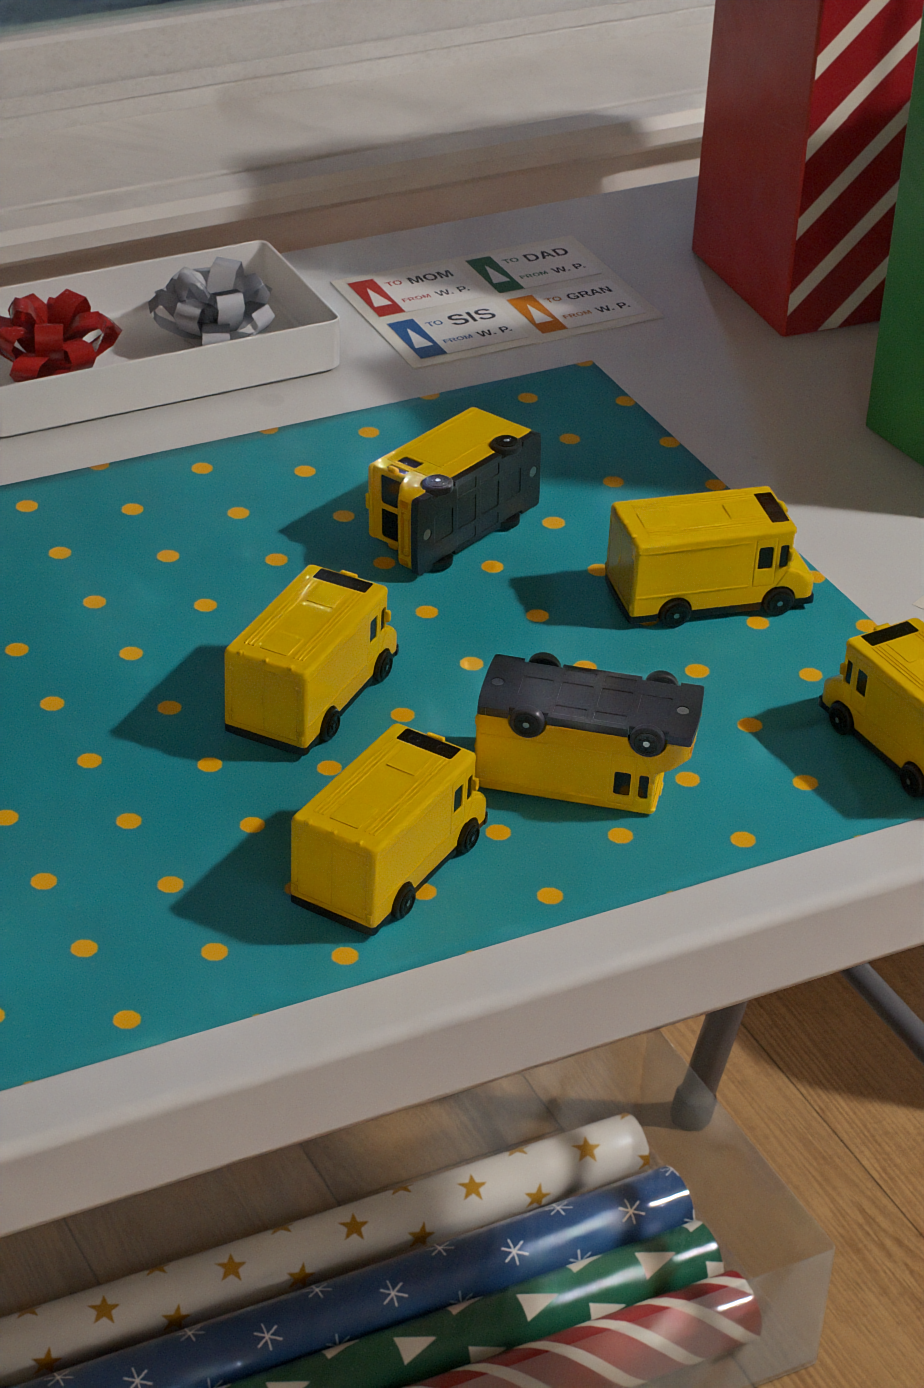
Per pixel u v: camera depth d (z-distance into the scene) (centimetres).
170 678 126.5
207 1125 106.4
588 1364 186.3
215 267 150.0
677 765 117.9
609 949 112.8
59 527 136.2
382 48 177.4
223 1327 186.6
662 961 113.2
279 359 147.5
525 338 153.2
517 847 117.7
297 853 112.2
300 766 121.6
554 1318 190.5
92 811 118.5
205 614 130.7
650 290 158.5
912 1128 212.1
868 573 135.8
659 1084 214.9
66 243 160.5
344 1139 208.8
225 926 112.9
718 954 114.5
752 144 153.3
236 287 149.9
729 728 125.1
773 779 122.2
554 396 148.3
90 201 162.5
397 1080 109.8
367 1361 185.7
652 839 118.5
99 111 170.9
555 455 143.5
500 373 150.2
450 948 112.4
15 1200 103.9
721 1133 210.9
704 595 130.9
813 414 148.0
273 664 119.8
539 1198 201.0
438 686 126.8
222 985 110.1
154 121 171.6
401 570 134.3
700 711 118.7
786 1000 223.2
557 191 176.3
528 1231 194.6
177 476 140.4
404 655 128.7
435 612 131.6
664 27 186.2
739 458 144.0
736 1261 200.5
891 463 144.2
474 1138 209.4
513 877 116.1
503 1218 200.5
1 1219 104.1
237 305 147.8
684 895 115.7
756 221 154.6
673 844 118.3
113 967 110.7
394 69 178.6
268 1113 107.5
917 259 139.7
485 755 119.6
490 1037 110.9
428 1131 209.8
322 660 120.4
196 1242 199.9
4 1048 106.7
